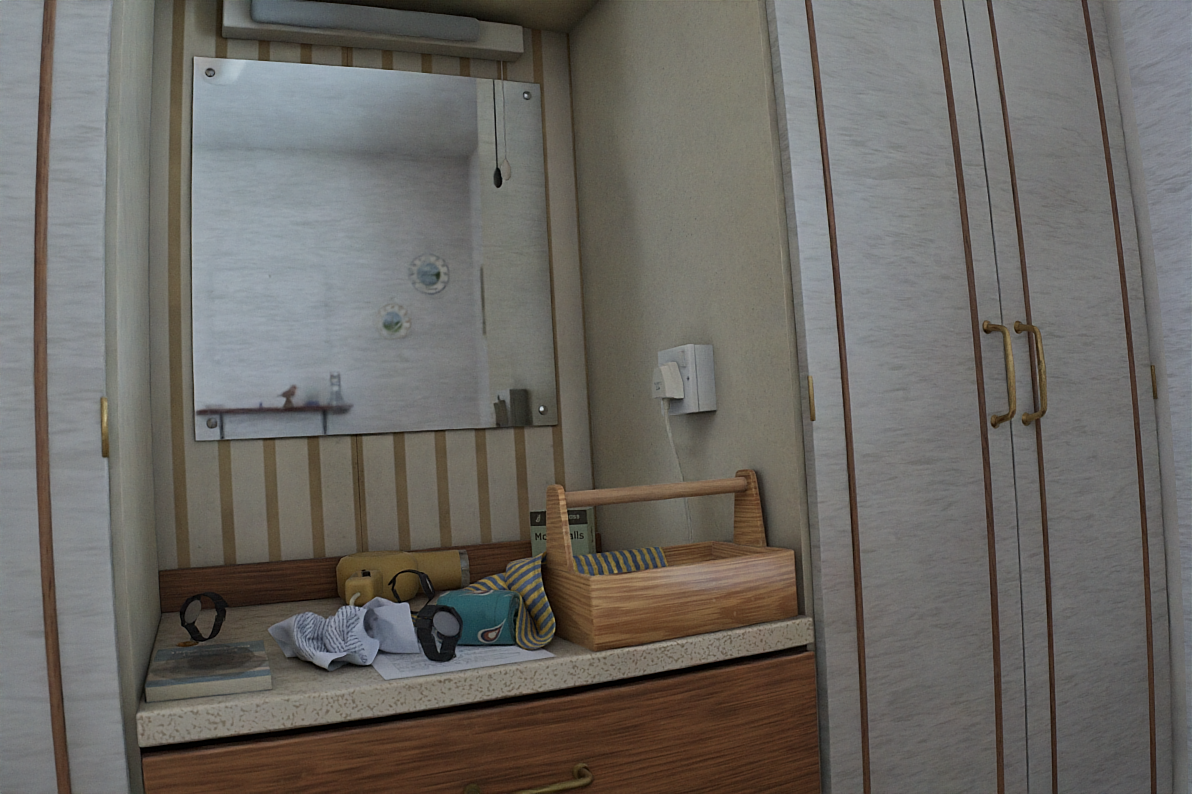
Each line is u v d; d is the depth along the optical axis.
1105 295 1.262
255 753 0.760
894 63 1.129
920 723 1.058
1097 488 1.221
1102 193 1.281
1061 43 1.276
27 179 0.720
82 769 0.699
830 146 1.072
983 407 1.133
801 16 1.073
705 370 1.187
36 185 0.722
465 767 0.835
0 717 0.677
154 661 0.864
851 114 1.090
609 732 0.897
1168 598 1.279
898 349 1.087
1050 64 1.260
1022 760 1.125
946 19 1.177
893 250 1.097
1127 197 1.307
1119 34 1.320
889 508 1.062
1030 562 1.154
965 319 1.138
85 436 0.725
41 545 0.702
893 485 1.067
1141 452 1.263
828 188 1.059
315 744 0.782
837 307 1.051
